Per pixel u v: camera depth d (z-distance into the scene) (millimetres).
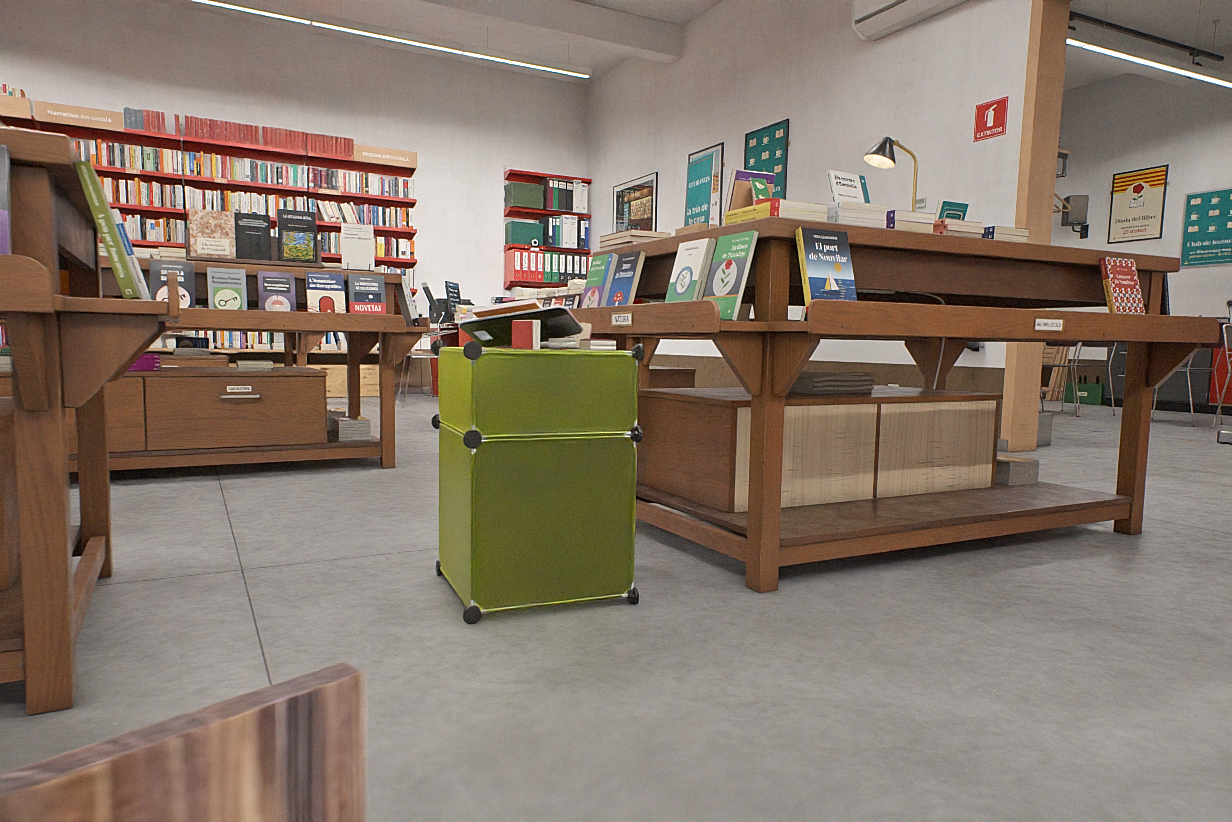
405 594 1879
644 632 1659
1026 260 2253
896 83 5302
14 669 1266
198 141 7297
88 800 223
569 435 1742
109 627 1651
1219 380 7564
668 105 7747
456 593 1892
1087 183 9080
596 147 9102
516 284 9053
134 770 231
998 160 4664
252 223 3411
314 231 3523
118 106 7213
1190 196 8177
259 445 3430
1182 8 7082
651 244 2270
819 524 2120
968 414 2654
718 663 1506
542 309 1754
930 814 1041
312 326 3328
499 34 7787
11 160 1182
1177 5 7021
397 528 2527
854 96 5629
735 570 2123
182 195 7482
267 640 1588
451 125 8574
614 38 7186
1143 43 7601
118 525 2520
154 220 7409
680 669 1475
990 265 2210
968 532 2274
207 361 5457
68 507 1296
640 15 7277
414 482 3336
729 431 2220
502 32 7736
